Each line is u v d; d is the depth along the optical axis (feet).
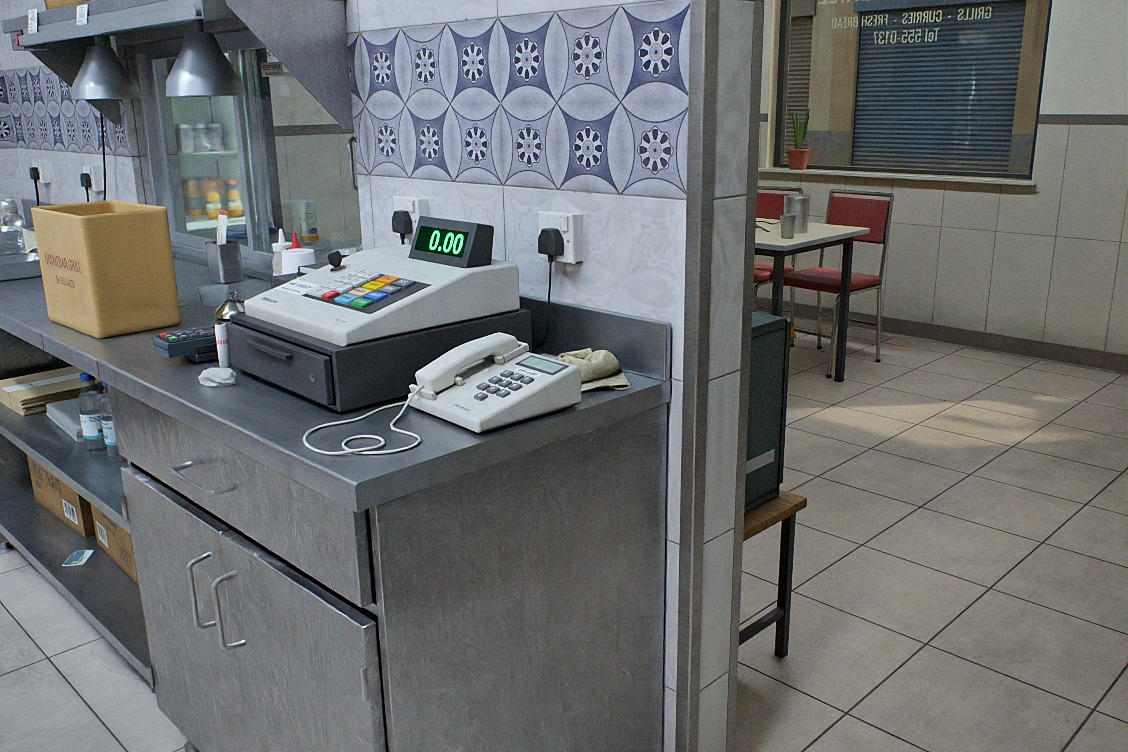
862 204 16.125
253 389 5.220
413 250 5.592
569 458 4.829
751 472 7.202
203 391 5.198
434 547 4.300
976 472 11.650
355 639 4.253
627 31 5.012
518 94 5.691
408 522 4.166
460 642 4.530
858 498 10.956
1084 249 15.594
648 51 4.942
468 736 4.692
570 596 5.042
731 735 6.172
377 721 4.343
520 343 5.056
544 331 5.863
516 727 4.934
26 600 8.965
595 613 5.220
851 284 15.407
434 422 4.642
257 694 5.218
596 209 5.436
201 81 7.009
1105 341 15.658
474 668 4.631
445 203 6.404
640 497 5.308
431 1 6.076
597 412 4.894
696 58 4.734
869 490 11.172
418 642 4.341
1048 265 16.044
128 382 5.562
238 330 5.331
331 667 4.487
